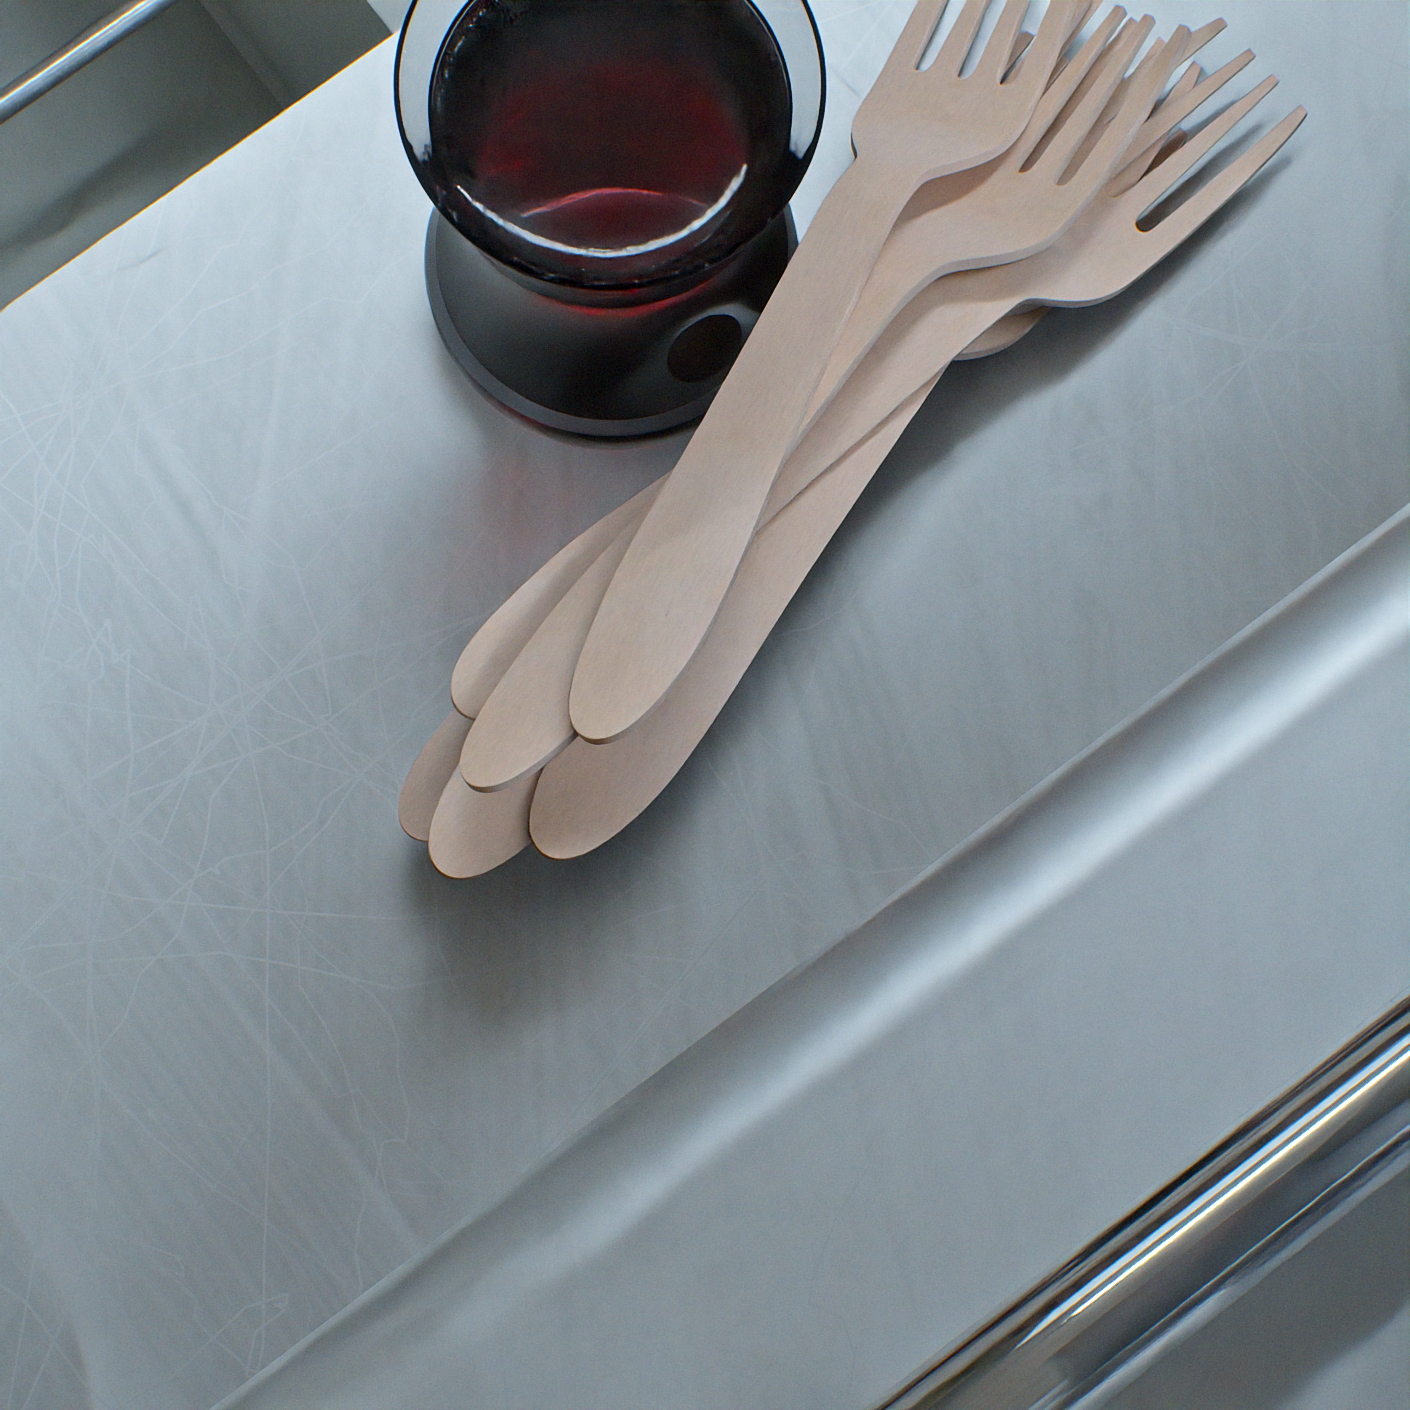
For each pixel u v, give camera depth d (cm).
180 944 58.9
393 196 61.3
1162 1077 51.2
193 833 59.2
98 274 61.0
